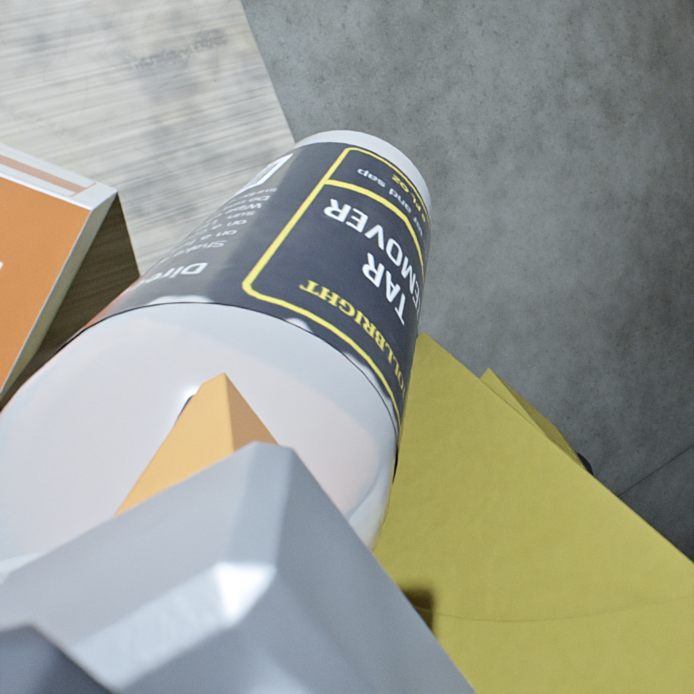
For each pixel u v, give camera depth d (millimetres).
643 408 1969
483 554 757
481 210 1510
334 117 1284
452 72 1393
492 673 620
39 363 379
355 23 1264
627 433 1957
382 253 115
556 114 1559
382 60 1308
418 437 1020
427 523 861
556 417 1788
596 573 641
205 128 397
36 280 289
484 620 671
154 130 383
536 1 1460
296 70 1227
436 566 794
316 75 1248
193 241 99
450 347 1552
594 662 562
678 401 2049
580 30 1540
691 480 2181
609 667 550
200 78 389
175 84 383
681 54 1724
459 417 984
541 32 1486
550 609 647
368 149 158
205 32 385
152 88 378
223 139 404
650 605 565
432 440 989
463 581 748
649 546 624
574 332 1751
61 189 303
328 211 114
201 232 103
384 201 135
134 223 389
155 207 393
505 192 1534
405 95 1350
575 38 1537
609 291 1784
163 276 85
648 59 1668
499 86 1461
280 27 1195
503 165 1514
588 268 1724
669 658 523
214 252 91
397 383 95
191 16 380
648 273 1847
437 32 1355
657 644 537
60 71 353
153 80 377
